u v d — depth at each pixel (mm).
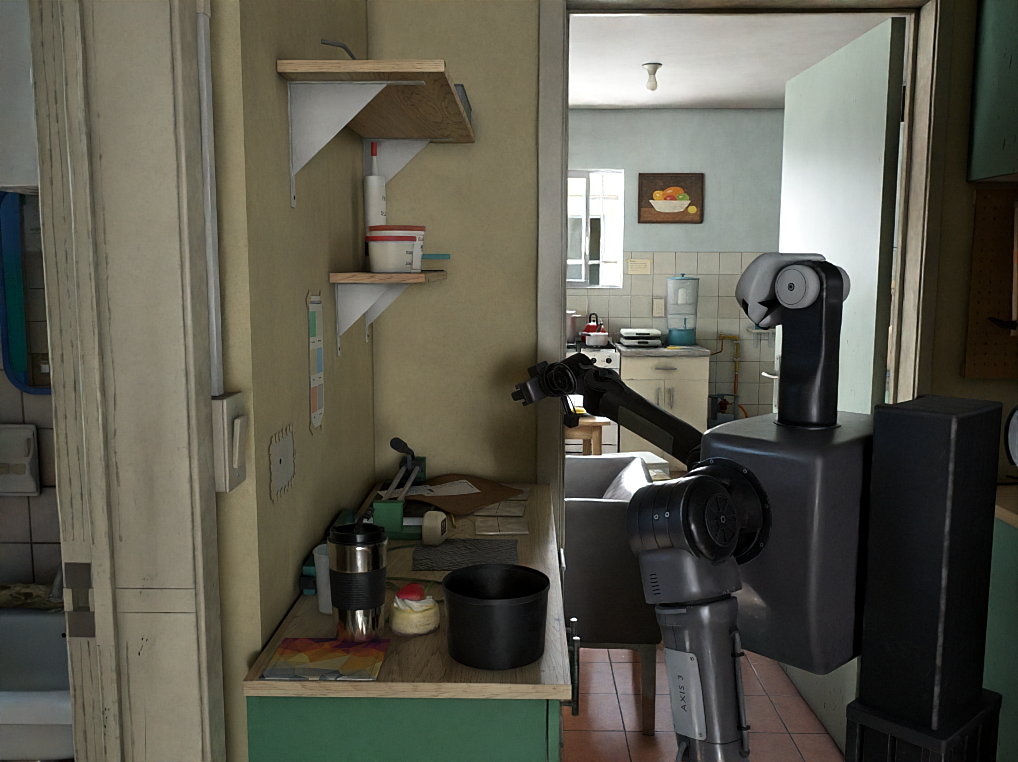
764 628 1080
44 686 1717
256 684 1266
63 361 1056
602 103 6076
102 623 1083
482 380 2380
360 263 2189
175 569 1085
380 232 1959
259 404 1364
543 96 2274
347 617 1375
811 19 3980
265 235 1392
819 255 1180
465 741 1287
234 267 1307
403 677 1277
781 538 1042
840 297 1128
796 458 1021
